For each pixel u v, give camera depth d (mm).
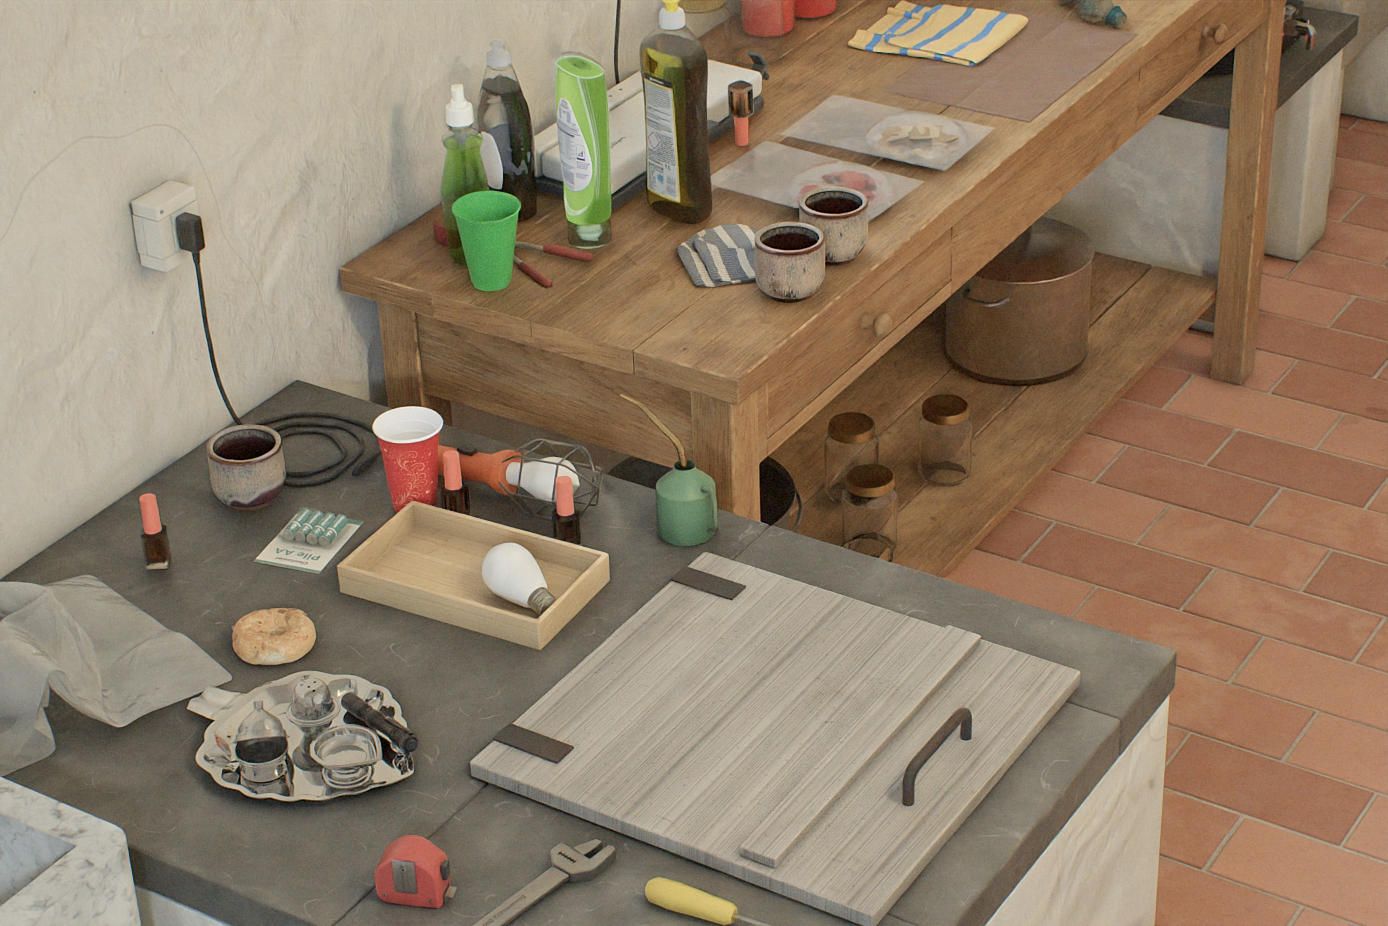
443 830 2648
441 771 2728
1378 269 5208
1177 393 4836
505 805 2678
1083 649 2872
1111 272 4863
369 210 3479
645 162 3585
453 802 2685
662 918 2527
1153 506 4514
